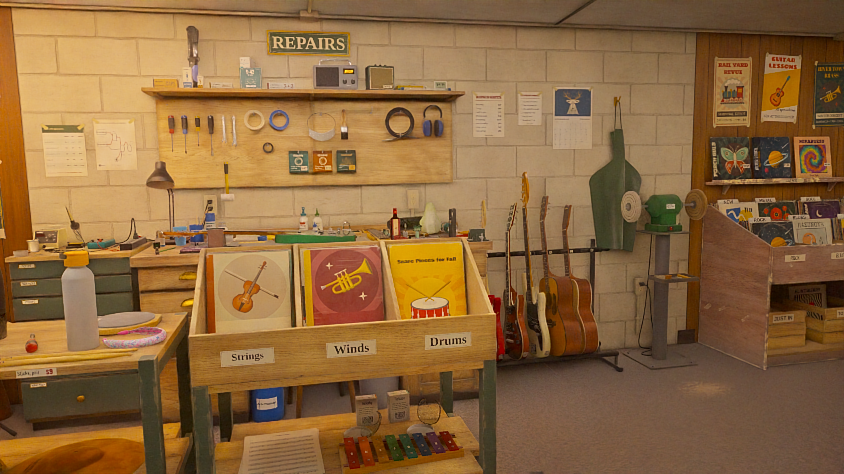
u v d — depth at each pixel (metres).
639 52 3.973
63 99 3.253
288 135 3.503
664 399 3.284
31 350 1.508
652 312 4.213
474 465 1.709
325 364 1.547
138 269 2.812
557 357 3.669
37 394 2.949
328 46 3.515
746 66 4.156
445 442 1.784
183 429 1.937
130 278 2.984
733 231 3.927
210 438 1.504
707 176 4.187
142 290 2.827
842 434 2.827
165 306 2.857
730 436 2.826
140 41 3.305
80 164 3.306
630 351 4.138
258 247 1.762
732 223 3.933
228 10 3.305
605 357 3.916
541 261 3.983
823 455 2.628
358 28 3.555
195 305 1.554
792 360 3.821
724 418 3.026
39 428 3.025
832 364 3.802
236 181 3.468
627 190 3.958
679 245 4.200
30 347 1.507
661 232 3.774
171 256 2.810
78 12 3.223
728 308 4.003
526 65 3.807
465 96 3.743
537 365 3.881
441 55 3.682
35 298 2.902
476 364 1.640
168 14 3.320
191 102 3.367
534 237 3.952
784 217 4.236
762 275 3.701
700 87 4.097
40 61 3.209
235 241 3.346
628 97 3.988
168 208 3.434
